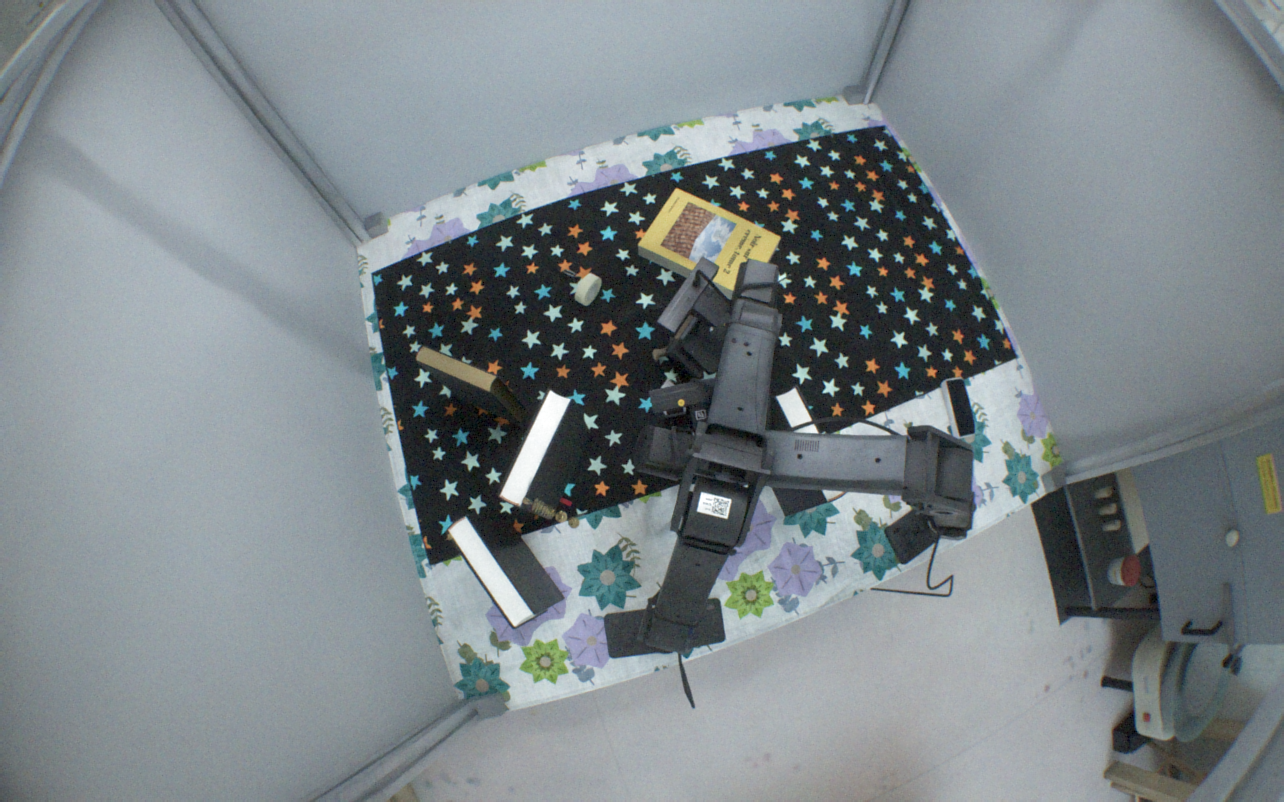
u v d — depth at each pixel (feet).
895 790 4.597
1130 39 1.225
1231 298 1.268
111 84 1.042
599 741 4.971
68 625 0.720
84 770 0.574
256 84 2.025
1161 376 1.883
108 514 0.976
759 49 3.043
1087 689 4.577
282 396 2.126
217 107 1.827
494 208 3.536
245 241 2.033
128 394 1.160
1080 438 2.695
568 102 3.138
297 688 1.547
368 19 2.033
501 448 3.153
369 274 3.487
